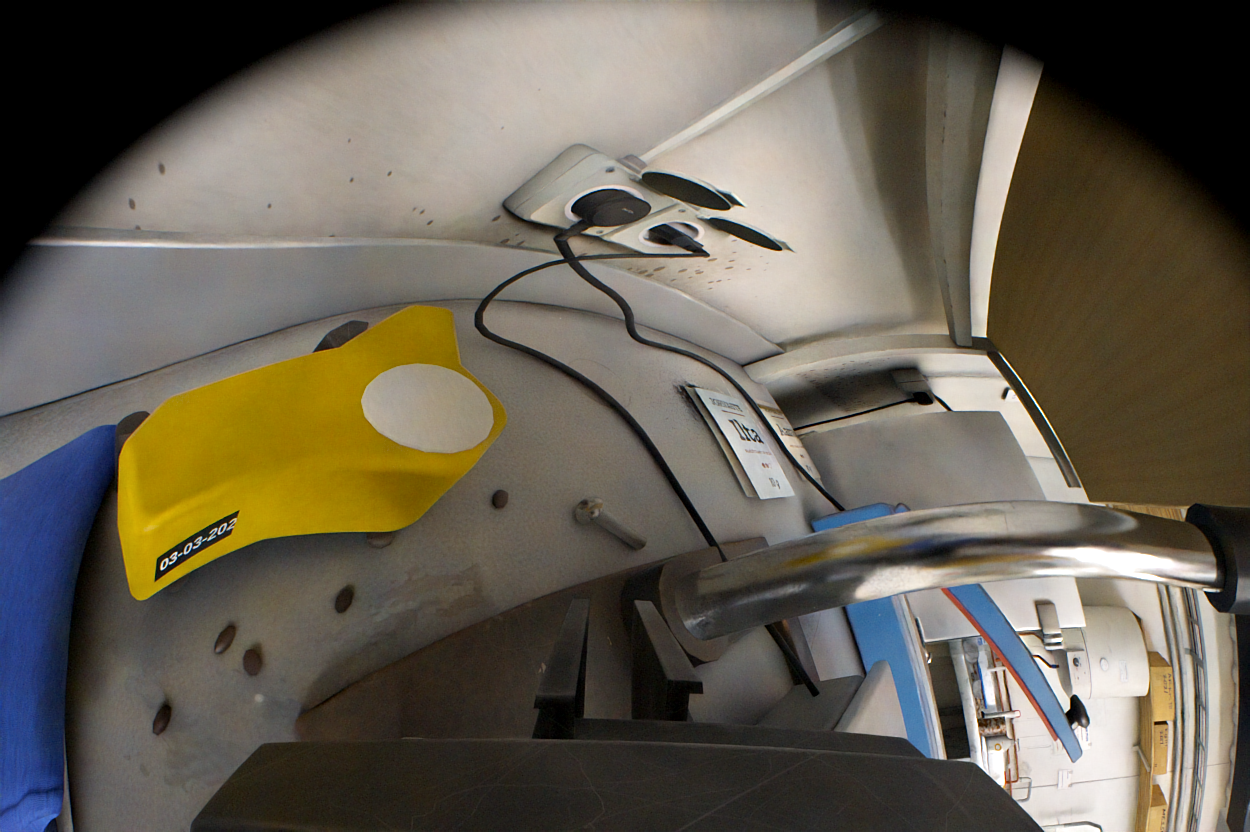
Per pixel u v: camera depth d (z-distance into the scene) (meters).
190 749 0.089
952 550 0.127
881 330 0.295
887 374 0.500
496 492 0.178
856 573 0.156
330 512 0.102
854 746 0.066
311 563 0.121
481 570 0.177
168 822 0.080
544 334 0.194
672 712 0.068
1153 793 1.298
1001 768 2.200
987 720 1.711
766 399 0.461
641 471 0.255
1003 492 0.411
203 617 0.088
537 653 0.182
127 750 0.062
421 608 0.158
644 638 0.098
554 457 0.205
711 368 0.361
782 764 0.050
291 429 0.061
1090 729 1.683
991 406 0.542
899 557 0.142
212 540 0.063
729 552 0.293
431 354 0.100
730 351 0.379
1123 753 1.531
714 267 0.174
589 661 0.201
